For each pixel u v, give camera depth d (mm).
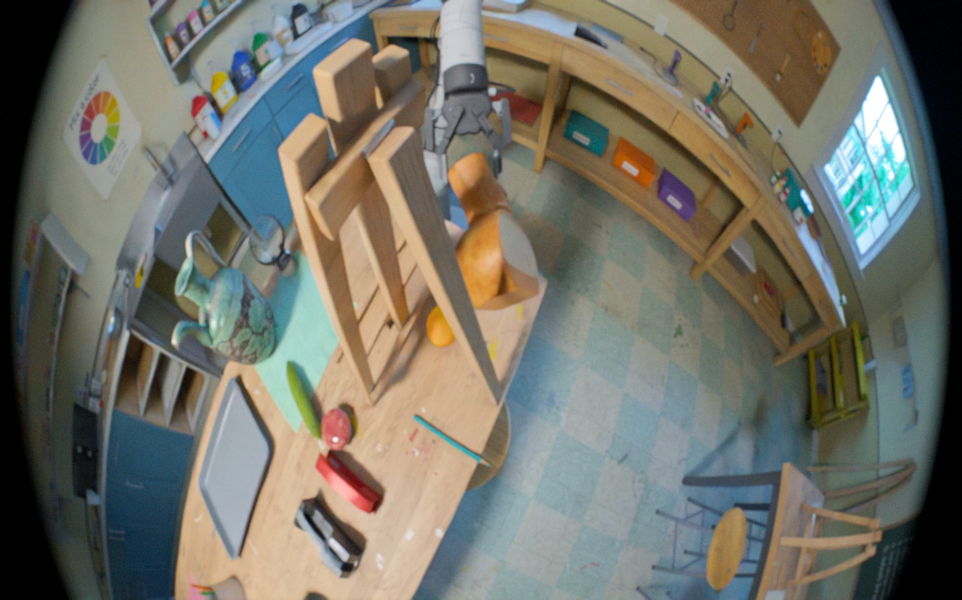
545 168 1736
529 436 1134
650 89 870
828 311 501
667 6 761
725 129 745
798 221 592
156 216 582
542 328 1319
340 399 477
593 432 1128
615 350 1271
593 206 1621
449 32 288
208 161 697
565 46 977
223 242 1281
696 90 923
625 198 1433
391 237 233
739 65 646
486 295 346
